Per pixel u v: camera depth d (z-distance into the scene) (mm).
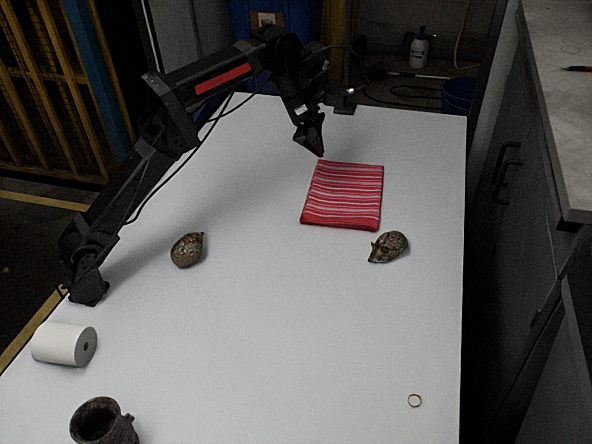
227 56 804
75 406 721
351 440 673
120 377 756
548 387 710
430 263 924
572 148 806
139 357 782
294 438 677
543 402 727
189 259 906
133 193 804
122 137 2132
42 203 2325
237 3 2281
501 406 1078
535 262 923
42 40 2015
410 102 3002
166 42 1973
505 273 1159
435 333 803
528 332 896
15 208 2302
